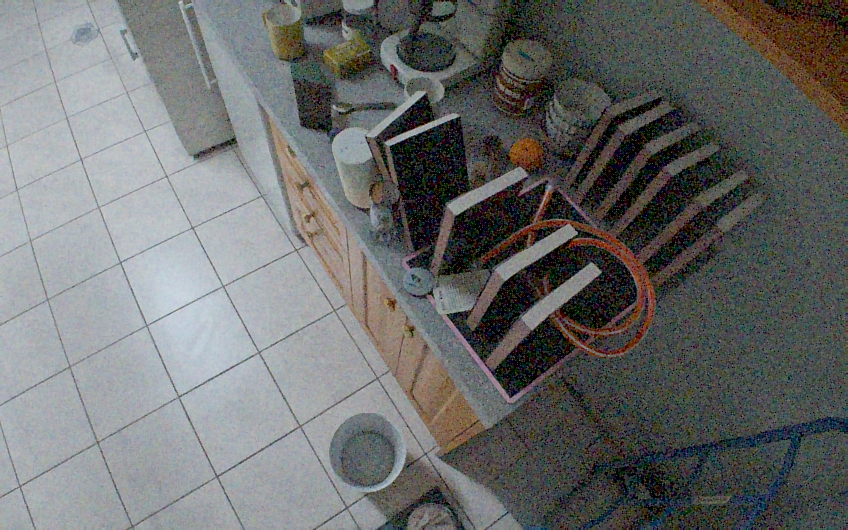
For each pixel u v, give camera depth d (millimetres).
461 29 1044
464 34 1046
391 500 1493
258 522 1422
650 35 830
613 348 1414
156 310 1691
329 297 1785
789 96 673
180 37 1523
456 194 843
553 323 826
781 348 901
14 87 2113
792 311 843
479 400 756
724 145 814
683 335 1135
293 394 1611
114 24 2367
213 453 1498
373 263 874
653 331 1224
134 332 1648
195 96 1753
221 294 1746
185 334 1664
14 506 1336
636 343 831
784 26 422
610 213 935
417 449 1572
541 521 1501
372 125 993
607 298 860
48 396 1508
